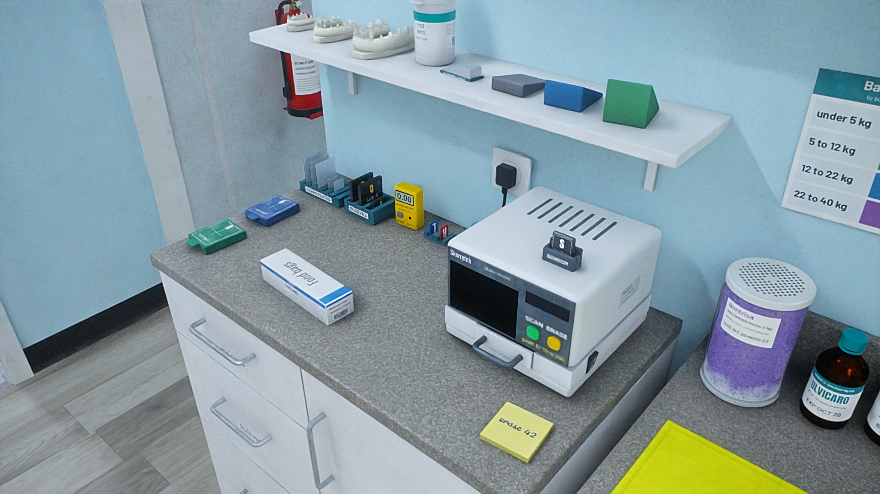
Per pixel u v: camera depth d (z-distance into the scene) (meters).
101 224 2.361
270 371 1.218
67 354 2.434
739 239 1.037
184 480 1.980
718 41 0.936
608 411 1.013
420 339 1.123
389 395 1.015
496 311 1.013
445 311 1.101
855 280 0.950
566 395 0.994
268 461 1.422
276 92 2.725
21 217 2.151
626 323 1.075
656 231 1.048
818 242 0.961
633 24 1.006
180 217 2.574
